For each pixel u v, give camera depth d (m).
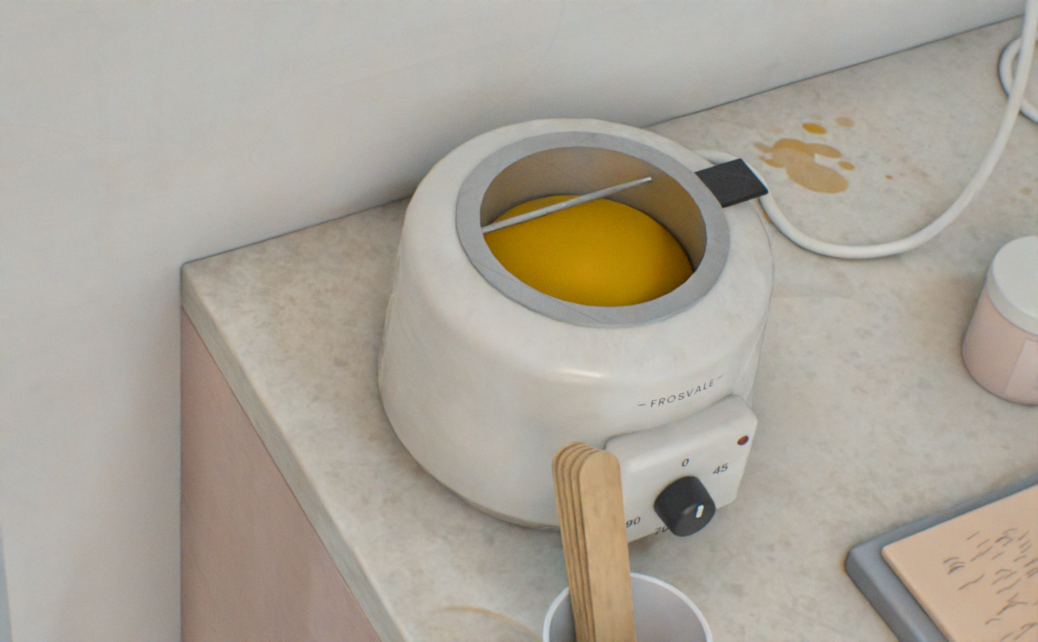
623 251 0.998
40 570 1.201
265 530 1.086
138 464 1.178
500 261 0.985
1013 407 1.073
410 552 0.976
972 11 1.263
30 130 0.975
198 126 1.024
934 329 1.104
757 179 0.996
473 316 0.930
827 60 1.227
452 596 0.962
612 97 1.158
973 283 1.129
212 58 0.998
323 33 1.022
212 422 1.114
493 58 1.091
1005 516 0.996
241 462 1.089
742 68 1.195
